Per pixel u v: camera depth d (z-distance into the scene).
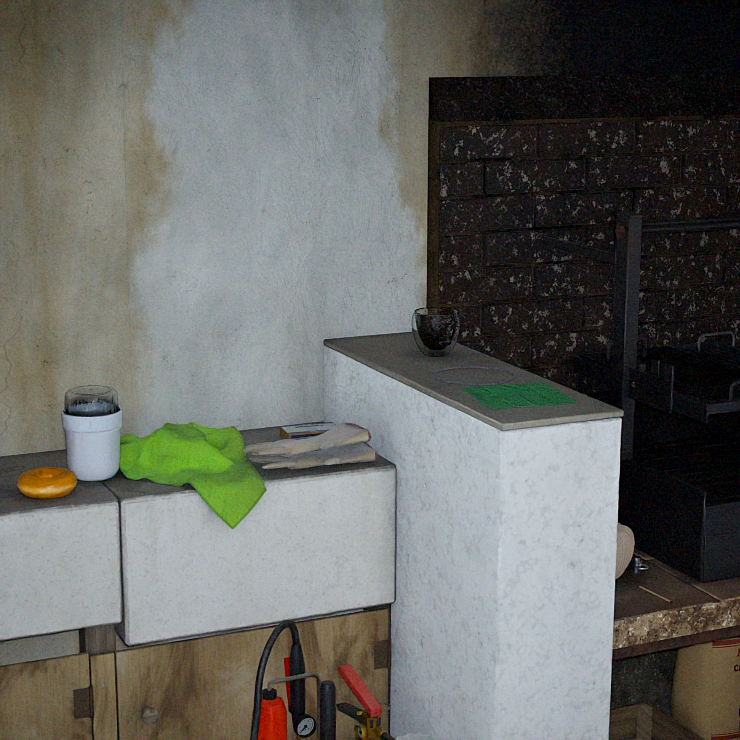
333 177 3.170
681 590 2.913
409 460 2.906
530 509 2.627
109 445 2.825
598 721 2.776
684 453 3.405
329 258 3.200
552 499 2.642
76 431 2.806
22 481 2.736
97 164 2.965
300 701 2.870
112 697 2.821
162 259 3.057
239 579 2.863
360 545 2.951
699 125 3.431
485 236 3.272
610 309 3.431
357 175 3.191
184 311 3.096
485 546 2.663
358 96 3.159
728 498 3.092
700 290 3.519
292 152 3.124
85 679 2.792
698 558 2.948
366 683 3.033
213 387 3.152
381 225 3.233
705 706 3.581
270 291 3.161
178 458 2.886
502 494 2.600
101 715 2.819
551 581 2.674
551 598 2.681
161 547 2.788
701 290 3.520
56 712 2.782
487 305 3.303
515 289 3.323
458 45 3.226
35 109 2.897
